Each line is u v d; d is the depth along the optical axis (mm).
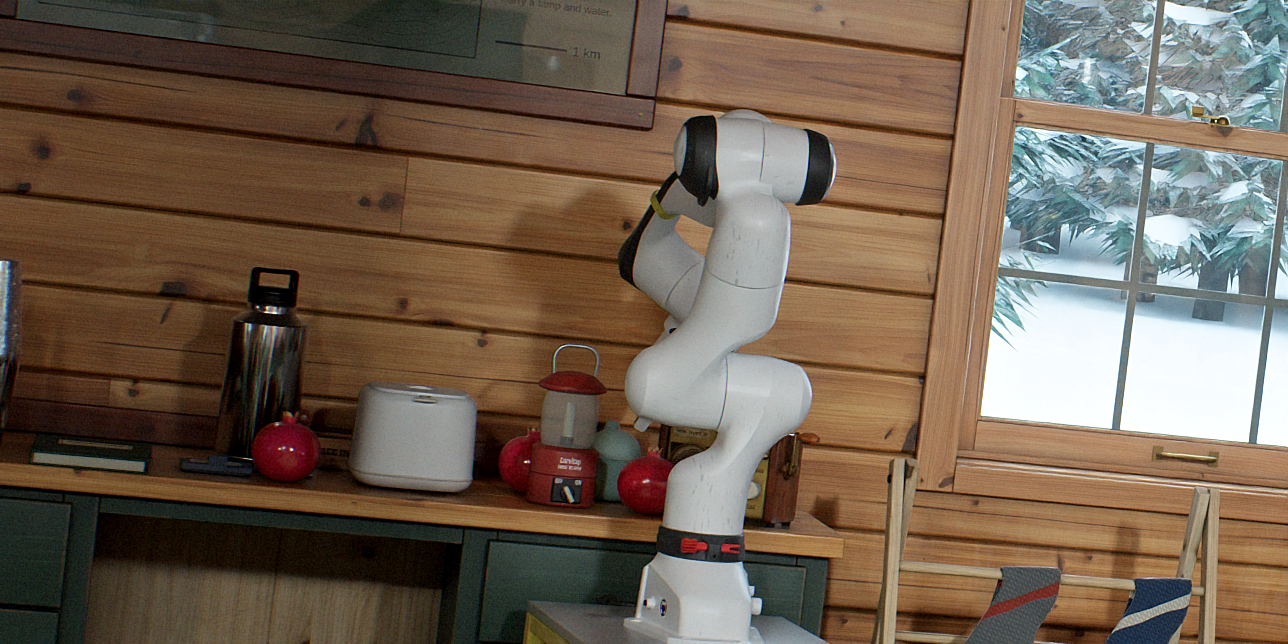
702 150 4271
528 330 5011
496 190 4984
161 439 4834
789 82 5113
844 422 5171
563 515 4597
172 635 4862
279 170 4883
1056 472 5281
